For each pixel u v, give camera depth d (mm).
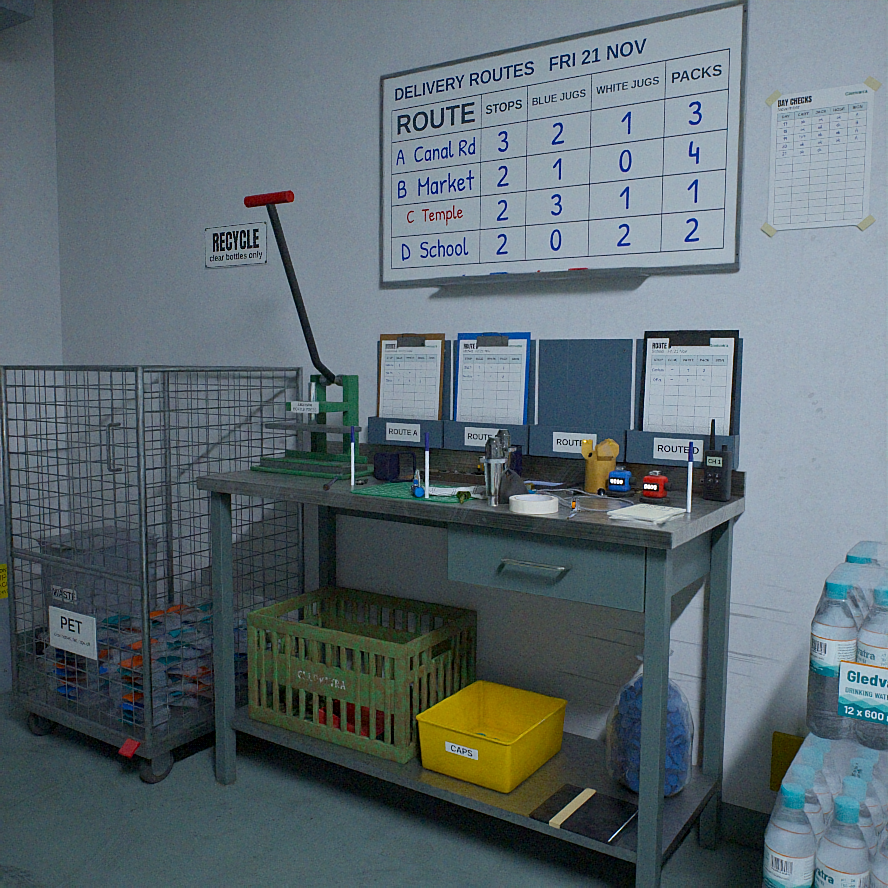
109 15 3170
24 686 3106
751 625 2062
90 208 3313
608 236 2168
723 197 2007
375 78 2538
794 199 1935
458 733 2037
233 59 2844
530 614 2390
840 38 1861
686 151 2045
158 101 3058
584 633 2304
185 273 3047
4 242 3254
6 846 2081
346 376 2424
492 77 2311
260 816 2237
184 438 3115
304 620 2567
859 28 1839
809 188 1916
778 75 1935
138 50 3097
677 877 1982
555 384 2290
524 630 2404
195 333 3042
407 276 2510
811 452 1959
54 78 3378
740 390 2030
